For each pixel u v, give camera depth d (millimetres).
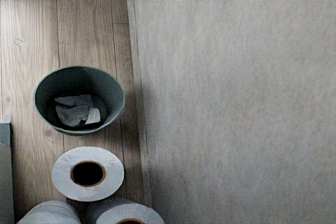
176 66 1089
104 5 1714
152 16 1330
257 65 643
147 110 1489
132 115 1643
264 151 636
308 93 513
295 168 552
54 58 1637
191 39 954
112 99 1495
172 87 1140
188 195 1046
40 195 1529
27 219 1036
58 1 1686
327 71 473
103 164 1093
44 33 1650
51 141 1574
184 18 997
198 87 925
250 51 664
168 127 1207
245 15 673
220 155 817
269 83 609
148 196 1506
